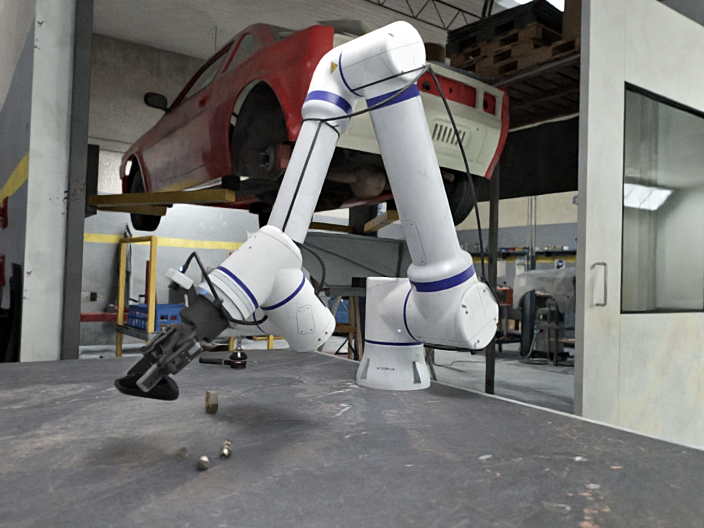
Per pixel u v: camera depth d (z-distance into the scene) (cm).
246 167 348.6
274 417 109.0
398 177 121.1
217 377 149.1
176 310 244.7
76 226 245.5
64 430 96.0
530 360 761.6
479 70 522.9
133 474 76.2
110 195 398.3
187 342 86.1
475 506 68.9
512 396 528.9
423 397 131.6
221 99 351.7
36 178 241.3
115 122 813.2
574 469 83.7
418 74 115.1
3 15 424.3
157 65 849.6
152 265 234.5
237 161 345.0
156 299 779.6
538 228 1077.0
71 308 244.2
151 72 844.2
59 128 246.7
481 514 66.6
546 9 494.1
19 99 291.7
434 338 132.6
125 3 705.1
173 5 709.7
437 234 123.7
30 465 78.5
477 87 336.1
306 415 111.3
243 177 357.8
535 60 473.1
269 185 407.3
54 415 105.6
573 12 453.8
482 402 128.1
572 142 575.4
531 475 80.6
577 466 85.2
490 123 346.1
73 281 244.7
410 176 119.9
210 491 71.1
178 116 420.9
